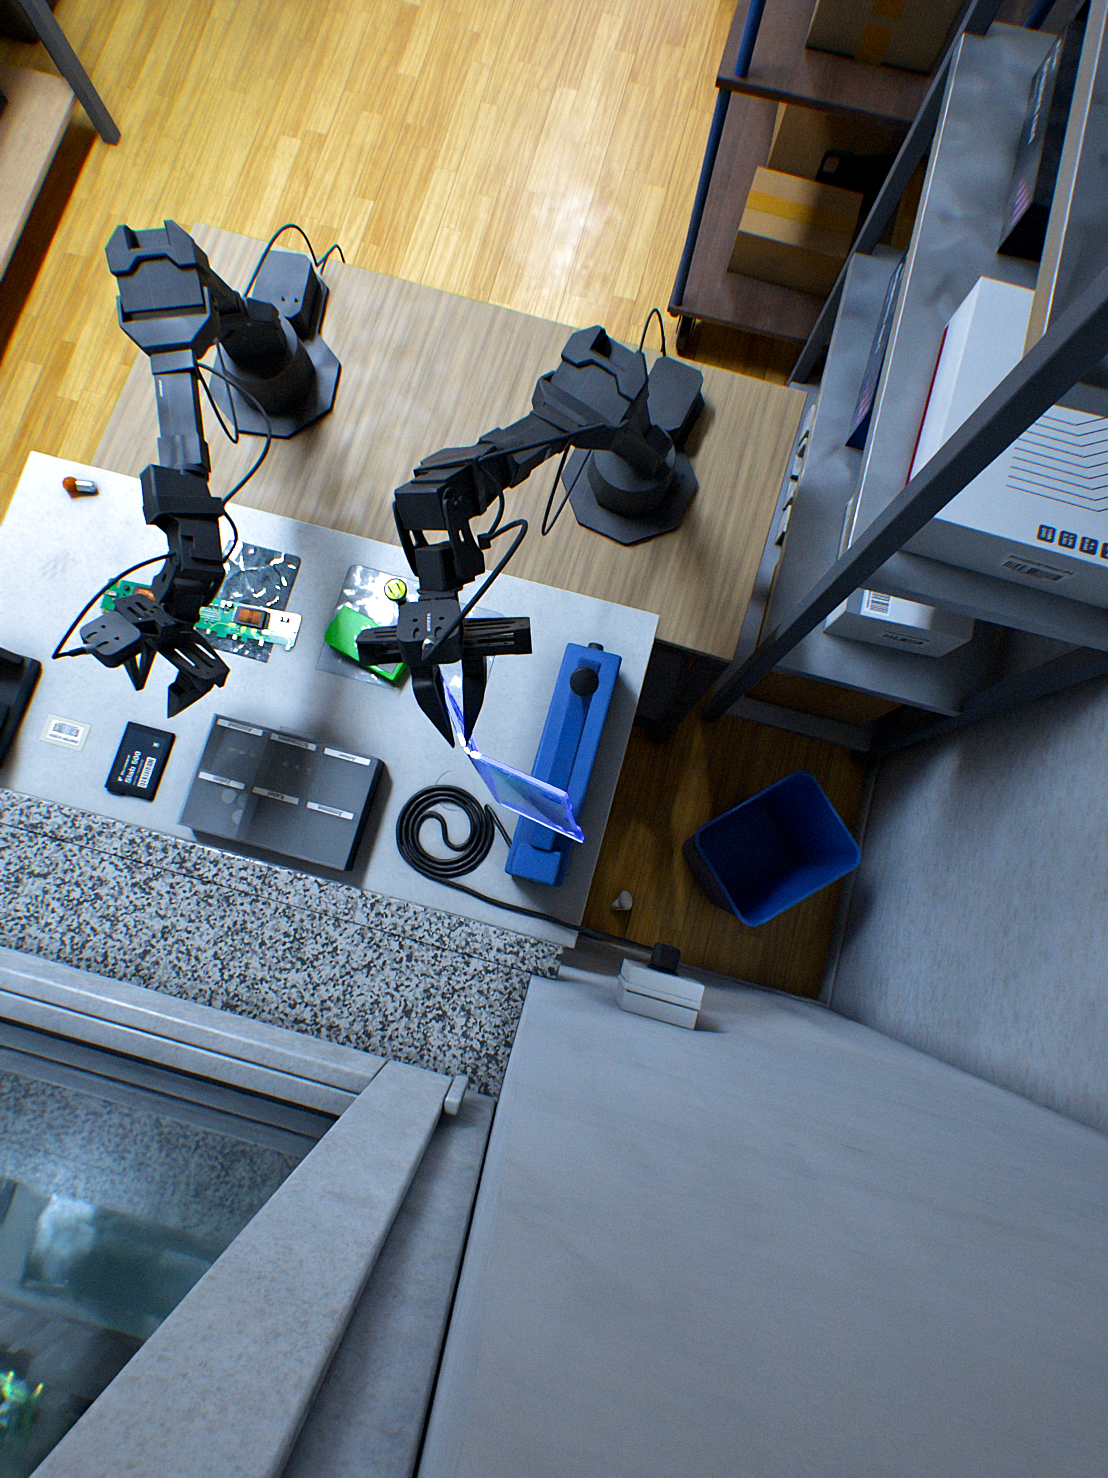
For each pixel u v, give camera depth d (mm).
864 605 1297
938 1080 958
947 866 1395
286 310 1208
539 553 1202
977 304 960
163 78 2199
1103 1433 219
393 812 1073
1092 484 923
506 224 2126
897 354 1049
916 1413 203
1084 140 638
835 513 1440
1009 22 1348
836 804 1877
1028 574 970
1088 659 1061
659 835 1865
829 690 1591
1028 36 1129
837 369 1486
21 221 1975
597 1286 223
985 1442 198
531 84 2196
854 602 1298
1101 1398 240
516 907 1046
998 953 1176
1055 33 1740
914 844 1546
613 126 2174
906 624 1292
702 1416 177
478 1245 338
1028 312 959
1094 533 913
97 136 2169
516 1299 204
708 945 1825
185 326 833
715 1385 190
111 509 1142
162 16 2232
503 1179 281
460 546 617
